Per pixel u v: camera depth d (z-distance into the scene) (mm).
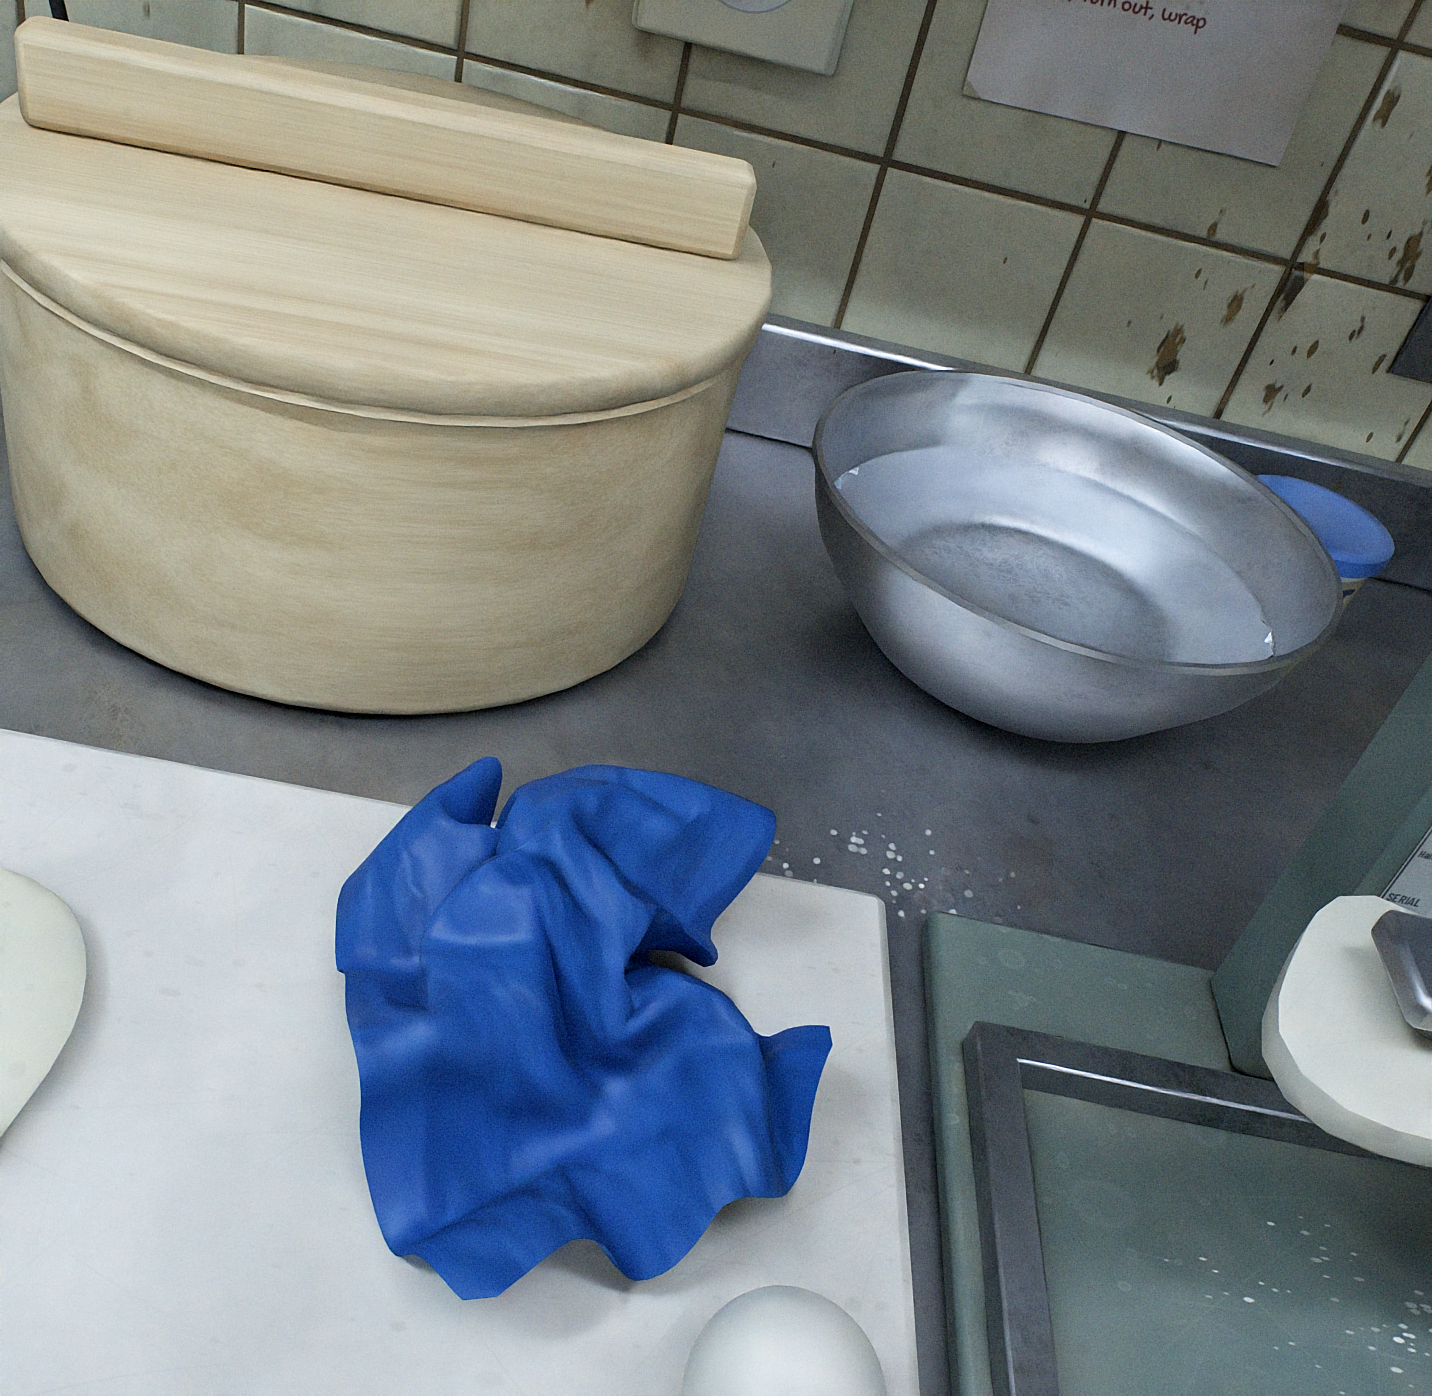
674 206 506
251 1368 303
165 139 480
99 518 459
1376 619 714
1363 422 717
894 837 505
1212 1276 377
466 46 639
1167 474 651
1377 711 645
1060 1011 439
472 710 504
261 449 422
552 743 504
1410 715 380
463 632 475
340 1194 338
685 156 503
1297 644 564
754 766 518
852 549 528
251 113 477
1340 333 690
